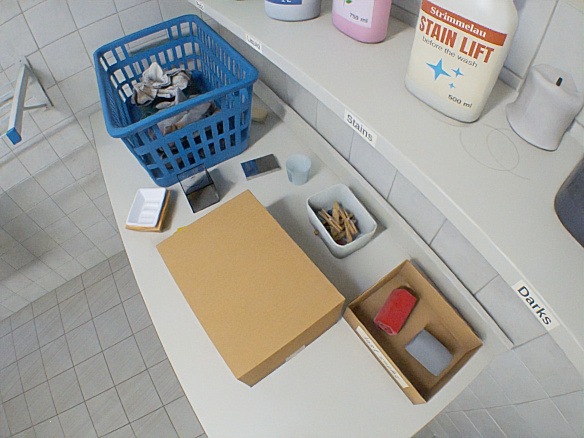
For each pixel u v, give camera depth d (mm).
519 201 253
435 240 679
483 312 589
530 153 288
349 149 819
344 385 582
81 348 1446
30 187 1145
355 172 801
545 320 205
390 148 295
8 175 1037
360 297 622
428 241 704
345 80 352
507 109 314
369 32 387
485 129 306
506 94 347
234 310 521
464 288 621
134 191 863
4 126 904
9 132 587
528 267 217
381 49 397
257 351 483
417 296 676
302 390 579
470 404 825
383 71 364
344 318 652
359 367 600
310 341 612
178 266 567
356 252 744
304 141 944
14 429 1144
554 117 255
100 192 1411
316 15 452
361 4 360
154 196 810
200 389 580
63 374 1359
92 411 1267
